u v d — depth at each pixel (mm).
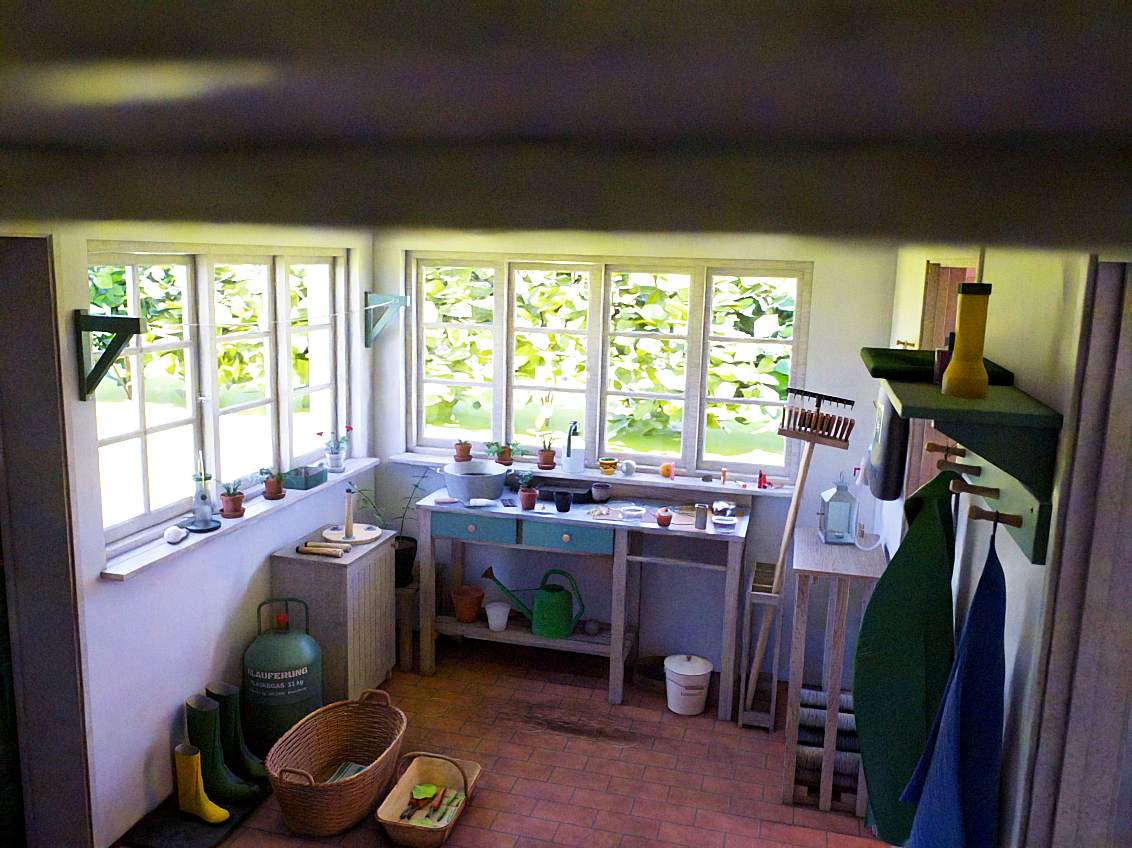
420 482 4727
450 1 63
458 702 4104
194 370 3486
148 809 3235
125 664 3070
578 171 104
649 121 88
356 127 98
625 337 4458
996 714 1450
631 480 4344
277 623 3642
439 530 4204
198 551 3406
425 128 97
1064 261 1359
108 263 3021
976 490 1593
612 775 3559
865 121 84
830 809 3378
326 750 3520
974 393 1444
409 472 4734
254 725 3588
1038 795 1319
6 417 2771
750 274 4252
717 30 59
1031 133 89
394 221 111
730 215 101
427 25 63
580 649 4194
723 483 4279
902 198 96
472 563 4726
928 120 82
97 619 2930
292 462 4111
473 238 120
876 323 4038
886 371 1645
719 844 3157
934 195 95
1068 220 93
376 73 68
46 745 2940
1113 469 1215
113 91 79
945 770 1483
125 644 3063
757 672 3950
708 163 101
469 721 3940
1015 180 93
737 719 4022
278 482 3789
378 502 4807
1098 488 1227
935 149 95
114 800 3064
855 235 98
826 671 3792
